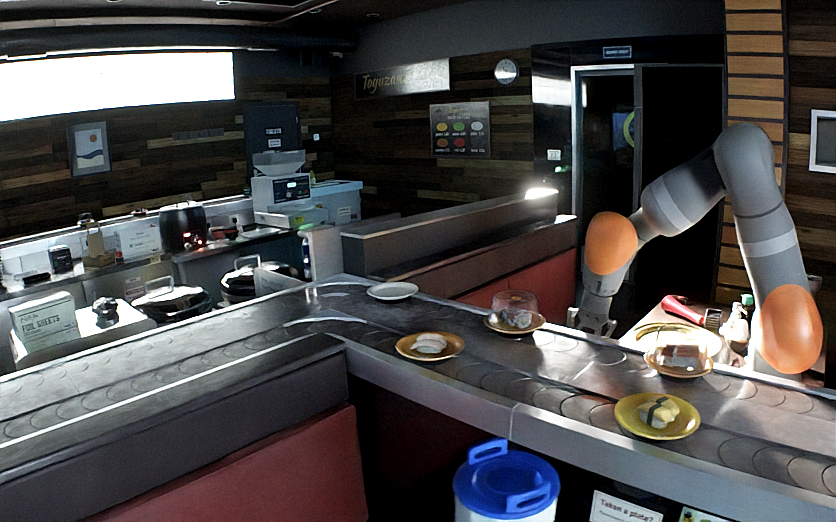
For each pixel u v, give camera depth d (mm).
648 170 3607
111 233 3230
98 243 2788
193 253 3105
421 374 1043
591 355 1094
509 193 5634
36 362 1180
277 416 1067
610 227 1165
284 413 1080
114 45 4369
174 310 1895
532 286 2307
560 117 4989
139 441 831
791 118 2701
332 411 1172
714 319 1890
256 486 1001
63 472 721
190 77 5616
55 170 4660
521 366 1056
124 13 4282
